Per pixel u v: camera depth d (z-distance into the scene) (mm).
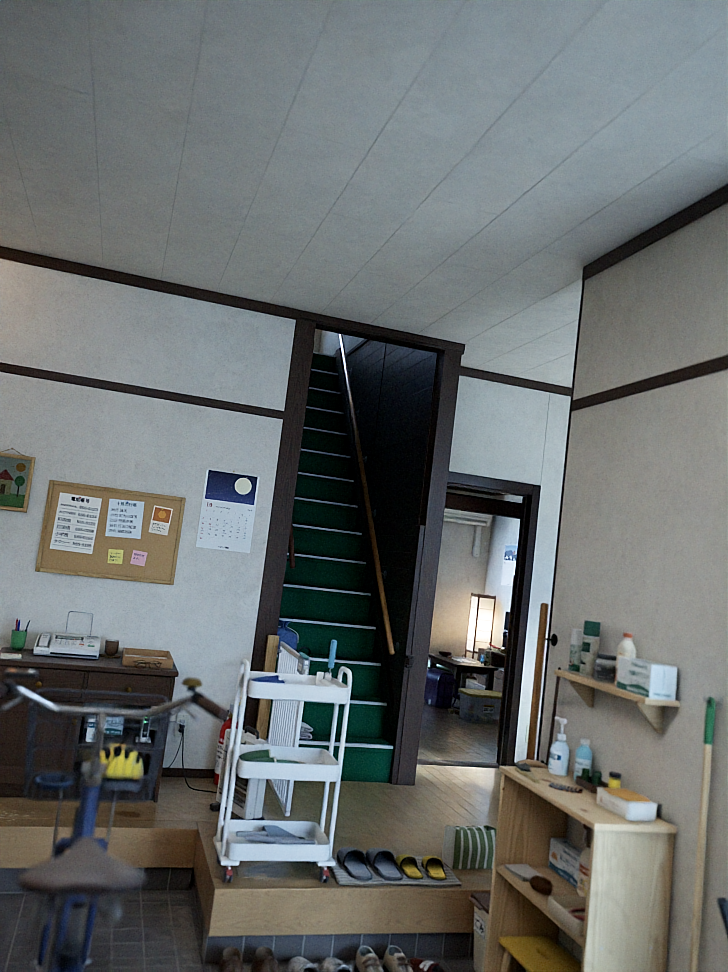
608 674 2918
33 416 4306
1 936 3085
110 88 2657
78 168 3265
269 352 4692
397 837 3856
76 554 4322
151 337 4504
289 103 2610
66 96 2740
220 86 2564
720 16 2018
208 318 4601
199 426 4553
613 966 2507
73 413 4365
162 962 3021
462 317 4534
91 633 4331
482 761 5657
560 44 2180
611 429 3259
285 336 4725
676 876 2578
